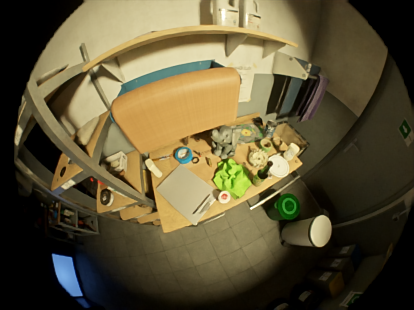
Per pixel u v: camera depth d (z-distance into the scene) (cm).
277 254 96.3
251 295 65.7
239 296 66.5
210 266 94.0
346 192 78.3
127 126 30.3
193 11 25.4
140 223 84.7
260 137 86.3
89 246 76.6
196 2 21.4
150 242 107.0
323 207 116.3
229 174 65.6
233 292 71.0
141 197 51.1
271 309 40.5
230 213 132.7
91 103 35.0
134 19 17.9
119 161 61.7
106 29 13.8
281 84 83.0
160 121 35.4
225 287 76.2
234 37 37.7
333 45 34.8
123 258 85.1
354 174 66.9
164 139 42.0
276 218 110.9
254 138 85.8
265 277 79.7
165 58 40.9
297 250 94.1
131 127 31.4
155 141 40.6
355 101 44.4
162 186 63.3
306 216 119.5
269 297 59.2
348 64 33.4
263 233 115.0
